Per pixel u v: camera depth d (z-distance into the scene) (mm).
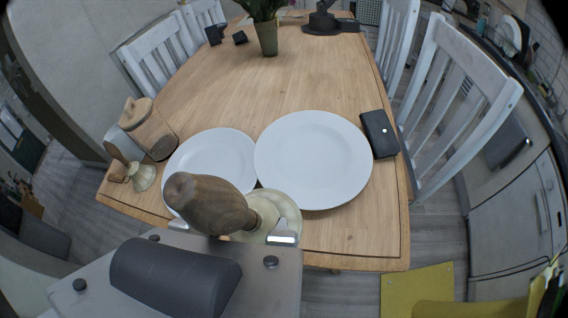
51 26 268
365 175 331
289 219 182
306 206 317
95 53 632
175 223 99
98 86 728
